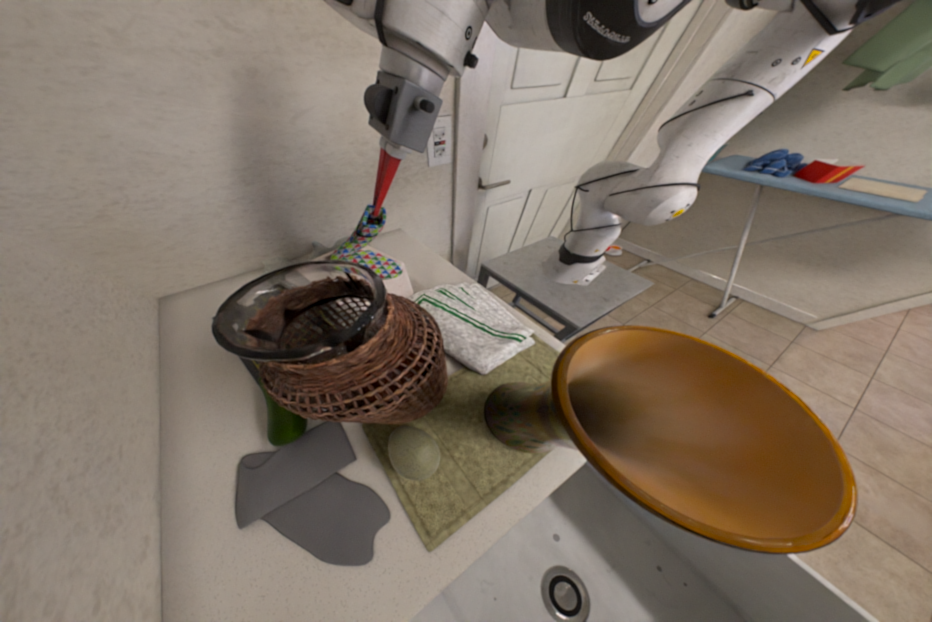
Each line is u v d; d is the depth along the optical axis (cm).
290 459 30.3
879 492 90.3
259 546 25.6
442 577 23.9
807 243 125.4
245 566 24.6
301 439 32.1
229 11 28.9
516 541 48.1
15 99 26.7
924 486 91.3
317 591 23.4
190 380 38.7
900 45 60.4
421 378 17.4
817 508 8.5
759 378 11.8
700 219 152.2
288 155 43.4
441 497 27.9
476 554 24.9
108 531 23.5
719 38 72.7
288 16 31.3
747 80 33.0
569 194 121.5
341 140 45.6
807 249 126.6
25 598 17.8
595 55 17.8
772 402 11.4
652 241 181.0
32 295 31.8
